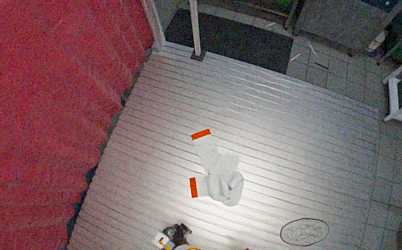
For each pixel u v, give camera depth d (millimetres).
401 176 1557
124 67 927
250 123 951
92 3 613
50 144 611
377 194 1527
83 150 795
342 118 942
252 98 988
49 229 717
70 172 790
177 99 998
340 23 1633
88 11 609
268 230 807
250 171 886
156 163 909
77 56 643
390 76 1708
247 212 834
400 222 1432
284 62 1938
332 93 984
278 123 946
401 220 1436
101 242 806
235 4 2192
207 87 1012
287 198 843
